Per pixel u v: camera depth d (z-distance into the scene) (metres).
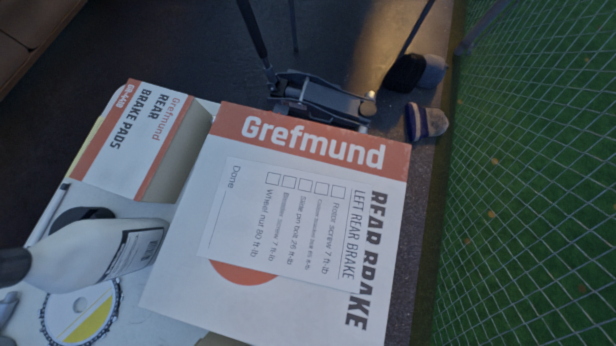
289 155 0.275
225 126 0.287
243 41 1.321
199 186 0.266
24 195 1.085
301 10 1.380
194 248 0.246
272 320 0.226
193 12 1.391
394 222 0.250
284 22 1.356
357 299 0.230
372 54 1.279
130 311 0.288
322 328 0.223
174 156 0.293
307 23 1.351
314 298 0.231
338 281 0.234
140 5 1.415
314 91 1.066
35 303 0.292
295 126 0.285
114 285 0.294
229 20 1.368
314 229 0.249
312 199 0.259
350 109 1.082
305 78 1.098
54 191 1.088
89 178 0.267
